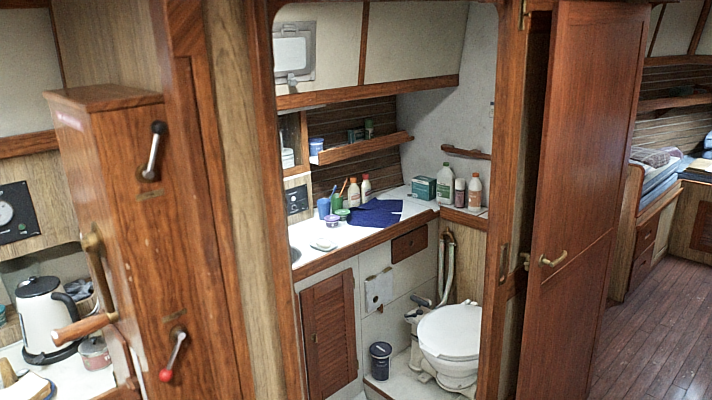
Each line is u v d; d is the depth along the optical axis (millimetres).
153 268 865
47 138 1376
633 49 1650
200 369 984
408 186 2792
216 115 754
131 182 804
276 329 943
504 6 1229
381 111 2685
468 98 2350
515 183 1431
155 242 857
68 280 1719
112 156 773
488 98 2268
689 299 3022
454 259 2433
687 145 3908
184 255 902
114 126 765
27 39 1270
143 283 858
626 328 2775
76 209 1025
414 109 2626
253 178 828
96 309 1613
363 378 2305
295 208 2292
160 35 687
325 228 2264
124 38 901
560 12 1220
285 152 2279
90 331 933
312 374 2033
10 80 1278
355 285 2119
